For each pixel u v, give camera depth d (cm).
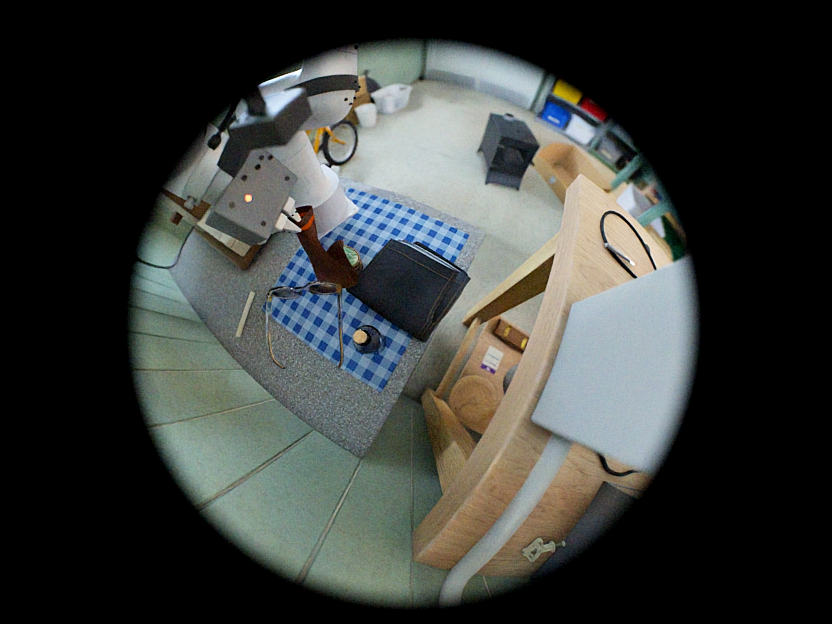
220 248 33.2
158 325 18.3
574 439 9.2
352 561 9.9
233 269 35.0
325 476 20.2
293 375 31.1
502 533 9.8
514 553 11.9
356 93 115.4
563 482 13.6
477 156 134.9
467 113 153.4
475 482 14.7
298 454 21.2
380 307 31.4
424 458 40.6
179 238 83.7
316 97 10.9
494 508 13.4
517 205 124.5
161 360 14.5
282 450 20.0
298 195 26.6
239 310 33.2
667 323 5.7
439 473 29.2
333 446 28.0
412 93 165.4
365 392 30.8
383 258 34.1
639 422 5.5
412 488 27.1
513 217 122.1
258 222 15.4
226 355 30.2
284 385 30.8
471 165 132.2
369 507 18.5
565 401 11.9
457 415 74.6
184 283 34.7
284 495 13.6
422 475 32.5
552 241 33.5
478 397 75.8
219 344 31.7
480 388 76.5
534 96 141.6
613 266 18.1
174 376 15.0
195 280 34.8
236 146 7.6
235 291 34.0
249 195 13.5
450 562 12.0
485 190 126.4
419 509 21.9
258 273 34.7
